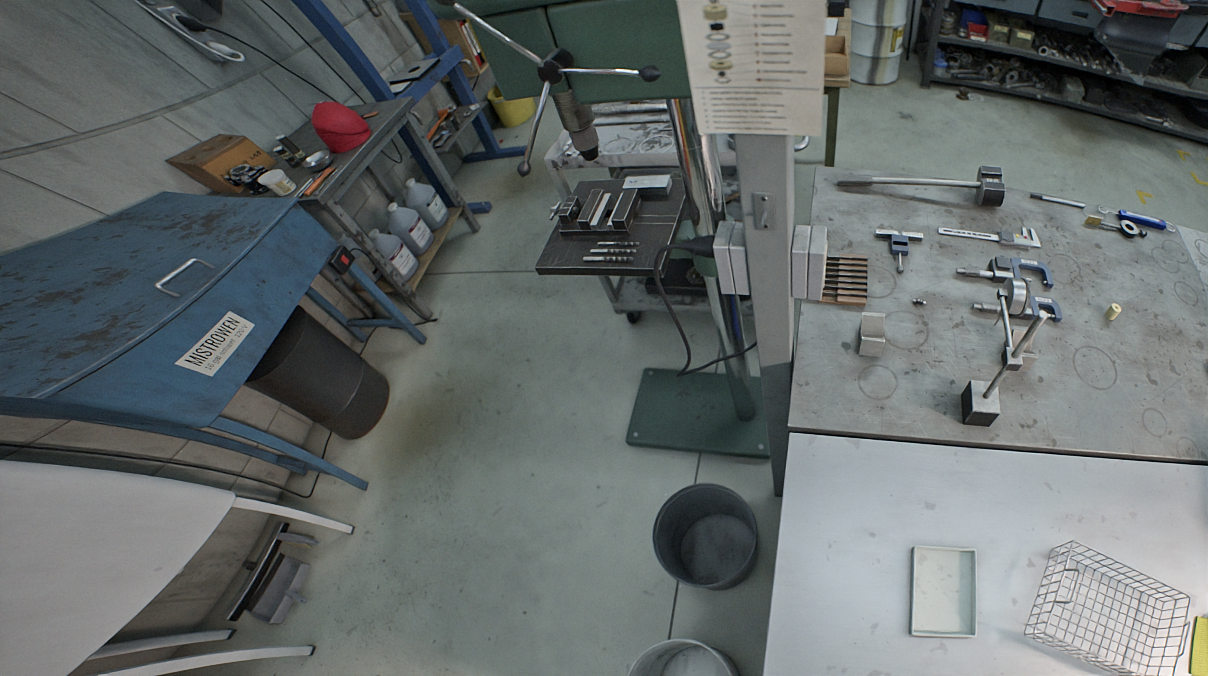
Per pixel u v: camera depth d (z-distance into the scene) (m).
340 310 1.951
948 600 0.684
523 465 1.748
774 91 0.417
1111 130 2.775
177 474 1.358
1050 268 0.973
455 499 1.686
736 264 0.667
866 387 0.848
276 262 1.198
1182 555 0.693
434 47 1.931
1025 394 0.837
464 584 1.543
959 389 0.843
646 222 0.968
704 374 1.855
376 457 1.766
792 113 0.437
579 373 1.923
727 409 1.788
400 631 1.452
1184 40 2.192
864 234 1.013
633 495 1.694
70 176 1.181
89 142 1.202
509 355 1.974
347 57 1.530
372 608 1.483
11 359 0.922
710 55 0.385
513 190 2.497
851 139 2.591
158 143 1.284
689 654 1.451
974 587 0.682
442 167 1.957
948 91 2.885
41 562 0.899
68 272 1.065
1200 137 2.680
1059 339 0.889
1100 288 0.950
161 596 1.361
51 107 1.170
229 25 1.409
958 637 0.662
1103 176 2.507
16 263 1.077
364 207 1.981
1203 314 0.925
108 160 1.221
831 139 1.671
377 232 1.730
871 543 0.729
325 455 1.772
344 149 1.438
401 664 1.399
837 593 0.697
